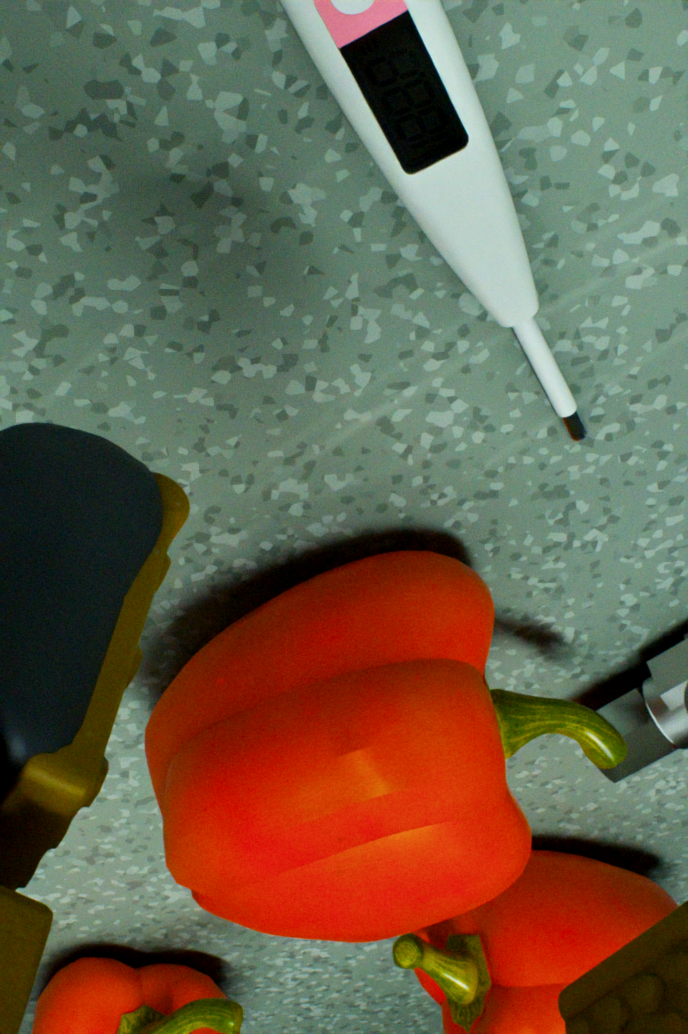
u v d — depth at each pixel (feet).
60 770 0.197
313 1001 1.564
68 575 0.222
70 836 1.197
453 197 0.695
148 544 0.241
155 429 0.839
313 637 0.872
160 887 1.295
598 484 0.943
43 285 0.744
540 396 0.868
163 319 0.774
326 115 0.690
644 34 0.683
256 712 0.856
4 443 0.238
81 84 0.657
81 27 0.635
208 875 0.860
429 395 0.852
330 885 0.844
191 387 0.817
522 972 1.205
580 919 1.235
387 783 0.809
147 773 1.138
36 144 0.678
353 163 0.714
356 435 0.870
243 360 0.807
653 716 1.074
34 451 0.240
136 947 1.386
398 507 0.929
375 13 0.612
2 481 0.231
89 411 0.819
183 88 0.667
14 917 0.175
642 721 1.074
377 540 0.952
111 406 0.819
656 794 1.305
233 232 0.736
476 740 0.836
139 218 0.720
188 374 0.809
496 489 0.930
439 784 0.819
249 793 0.819
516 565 0.998
